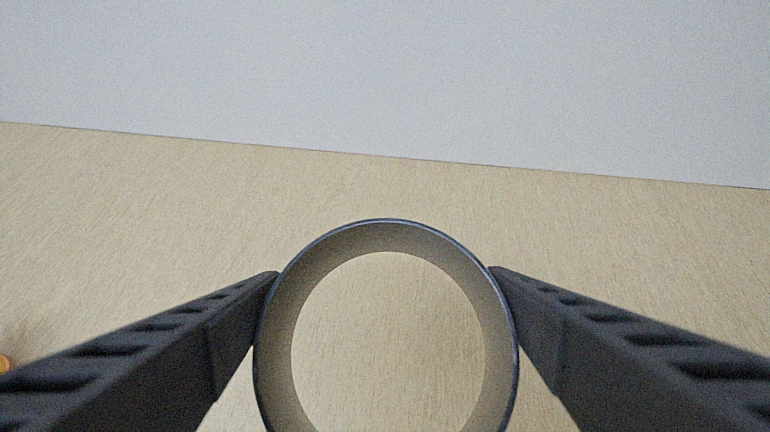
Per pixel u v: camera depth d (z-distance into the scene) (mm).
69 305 218
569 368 54
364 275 226
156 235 253
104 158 311
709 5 173
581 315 55
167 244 247
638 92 217
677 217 251
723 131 230
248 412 176
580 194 268
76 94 301
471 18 195
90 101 305
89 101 306
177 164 303
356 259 235
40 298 222
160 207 271
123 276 231
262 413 67
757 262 226
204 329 56
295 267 84
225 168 298
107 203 275
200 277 229
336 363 191
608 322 56
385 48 219
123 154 314
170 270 233
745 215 251
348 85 247
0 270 236
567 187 273
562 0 181
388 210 263
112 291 224
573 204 262
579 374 52
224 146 318
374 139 288
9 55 276
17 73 291
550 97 229
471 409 175
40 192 285
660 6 176
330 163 299
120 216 265
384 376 186
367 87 246
